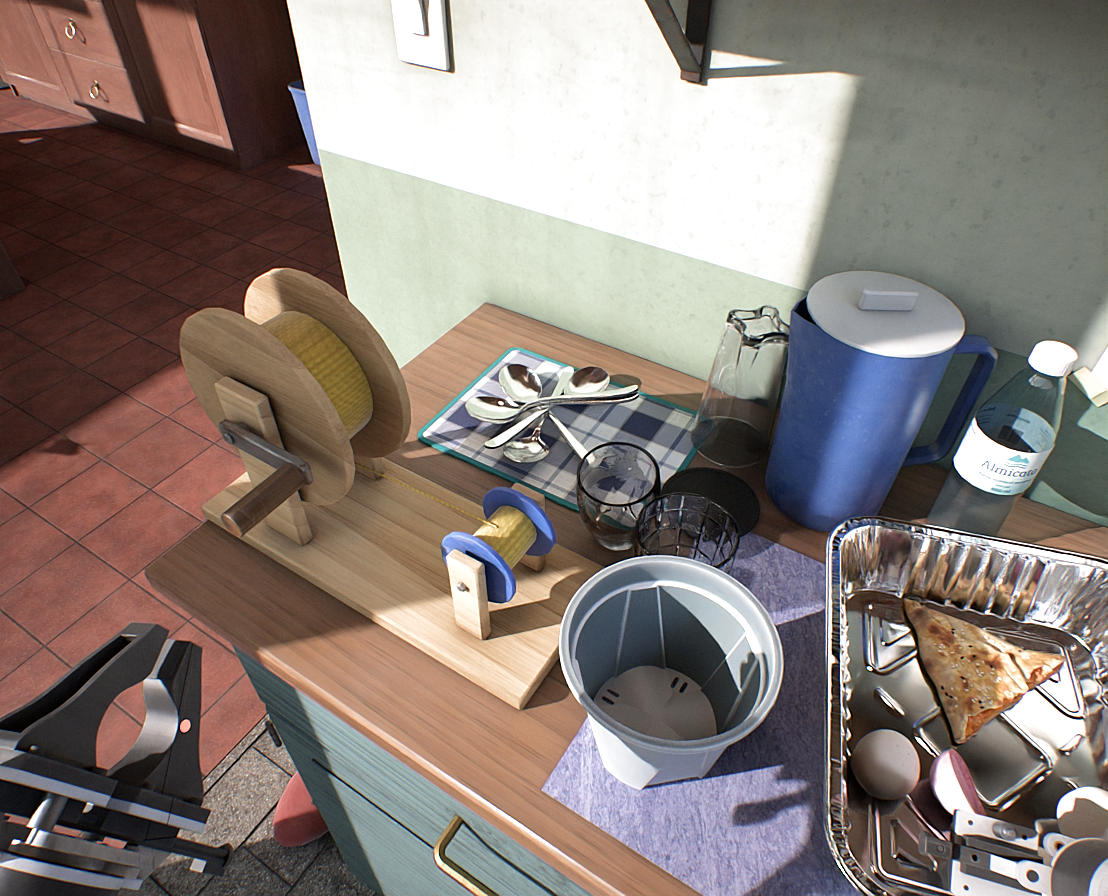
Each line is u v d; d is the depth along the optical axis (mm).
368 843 921
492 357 947
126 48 3204
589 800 550
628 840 530
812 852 524
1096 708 602
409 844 798
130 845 323
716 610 564
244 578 698
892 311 626
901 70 619
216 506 740
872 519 664
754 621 536
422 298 1120
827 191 709
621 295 914
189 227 2902
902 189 672
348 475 608
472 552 586
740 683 546
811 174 707
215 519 738
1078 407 698
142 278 2627
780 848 526
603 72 761
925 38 598
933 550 655
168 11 2929
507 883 689
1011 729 589
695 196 785
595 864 520
